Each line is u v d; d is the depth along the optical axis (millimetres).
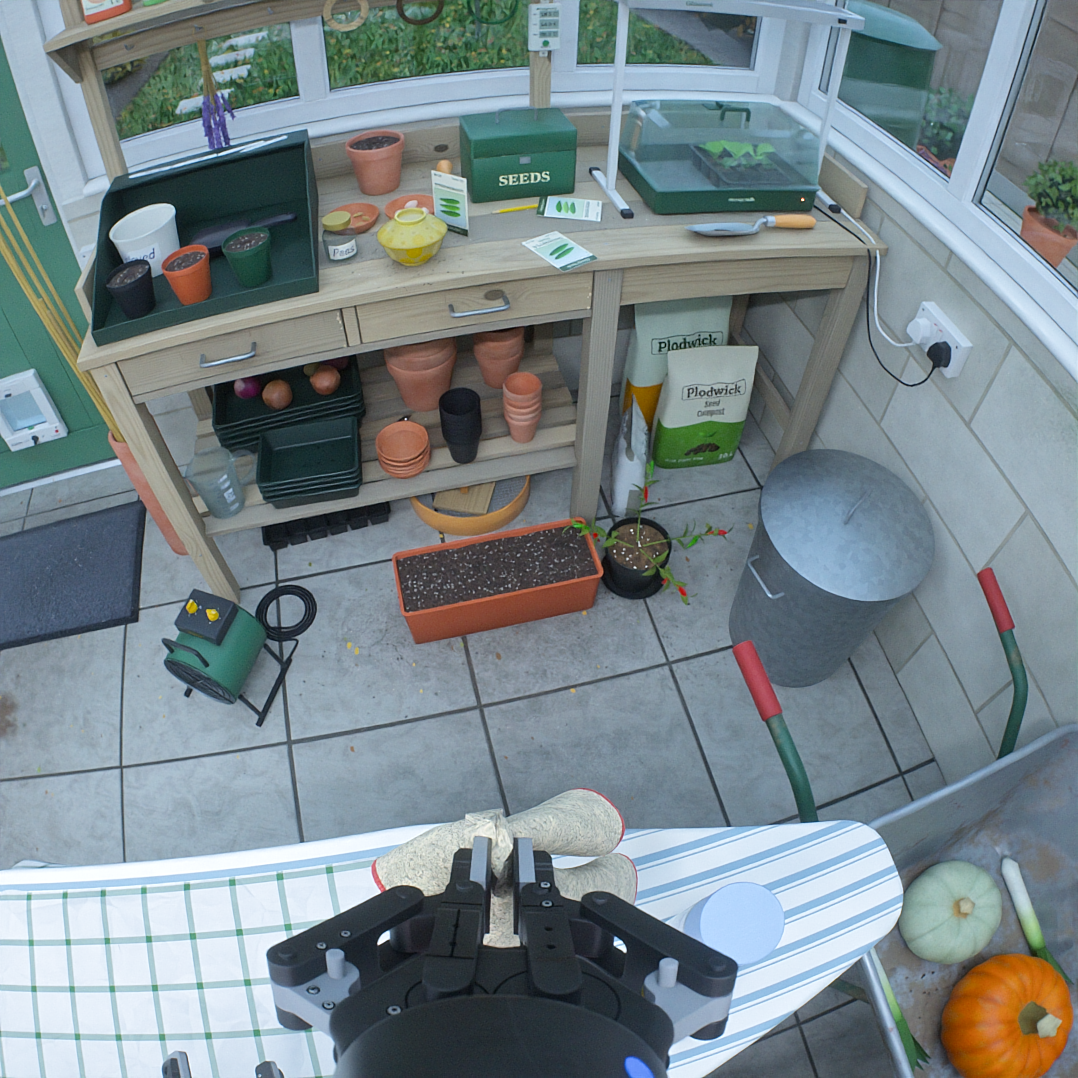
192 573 1827
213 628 1423
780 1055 1147
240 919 561
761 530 1408
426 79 1423
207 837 1400
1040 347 1037
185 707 1591
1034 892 1008
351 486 1595
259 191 1334
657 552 1748
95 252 1147
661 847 625
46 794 1409
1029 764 973
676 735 1602
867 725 1611
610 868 389
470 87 1454
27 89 1065
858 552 1323
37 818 1368
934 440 1400
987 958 967
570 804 332
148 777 1472
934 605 1496
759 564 1476
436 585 1657
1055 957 931
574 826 311
